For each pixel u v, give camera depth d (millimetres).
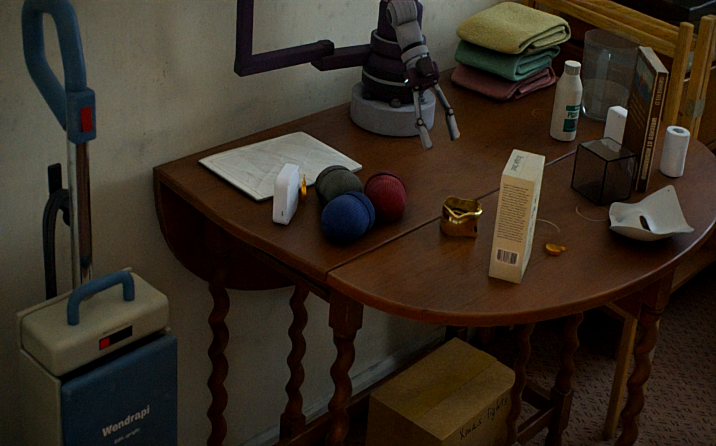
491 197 1851
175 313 2040
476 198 1845
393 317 2620
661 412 2713
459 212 1753
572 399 2501
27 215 1710
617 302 1964
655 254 1730
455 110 2186
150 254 1942
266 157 1887
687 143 1980
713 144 2856
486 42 2209
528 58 2249
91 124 1476
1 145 1632
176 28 1820
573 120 2082
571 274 1647
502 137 2086
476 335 2934
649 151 1899
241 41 1844
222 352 2011
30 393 1569
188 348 2099
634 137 1950
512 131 2118
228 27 1910
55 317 1540
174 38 1824
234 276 2067
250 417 2317
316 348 2420
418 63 1705
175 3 1801
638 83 1943
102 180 1804
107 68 1738
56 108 1493
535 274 1636
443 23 2393
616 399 2555
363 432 2538
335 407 1785
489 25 2230
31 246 1735
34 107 1655
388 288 1560
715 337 3047
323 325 2412
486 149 2028
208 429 2223
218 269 1943
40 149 1689
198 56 1878
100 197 1812
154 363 1605
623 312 2491
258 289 2133
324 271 1587
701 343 3012
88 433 1547
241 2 1819
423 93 2107
